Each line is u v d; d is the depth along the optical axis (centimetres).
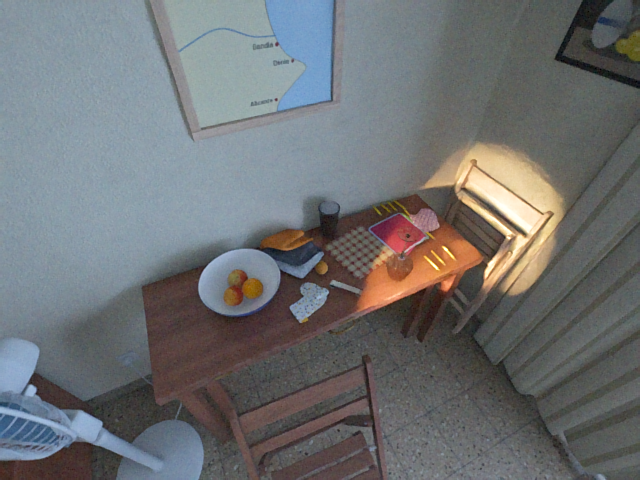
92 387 158.1
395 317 200.7
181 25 78.3
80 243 105.1
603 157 109.7
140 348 154.0
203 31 81.0
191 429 158.1
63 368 140.5
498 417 161.9
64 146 85.0
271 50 90.7
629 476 131.7
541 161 129.2
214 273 120.8
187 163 102.7
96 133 86.2
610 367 120.3
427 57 114.9
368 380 101.2
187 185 107.8
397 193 159.8
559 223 121.0
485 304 184.2
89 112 82.4
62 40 71.4
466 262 130.6
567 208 125.9
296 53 94.2
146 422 162.0
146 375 171.1
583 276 116.9
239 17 82.2
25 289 107.7
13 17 66.1
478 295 171.6
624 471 133.6
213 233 126.3
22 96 74.8
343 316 114.4
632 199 95.0
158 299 120.1
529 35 118.6
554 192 128.5
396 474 146.5
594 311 118.1
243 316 114.8
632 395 113.4
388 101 120.3
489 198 158.1
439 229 143.6
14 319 113.5
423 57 114.2
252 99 97.6
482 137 150.7
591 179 115.1
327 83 104.6
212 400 168.7
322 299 119.0
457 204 166.5
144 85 83.6
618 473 136.5
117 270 118.4
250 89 95.4
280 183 124.1
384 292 121.1
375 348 187.1
